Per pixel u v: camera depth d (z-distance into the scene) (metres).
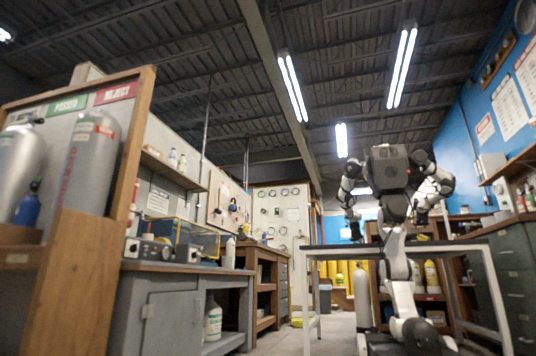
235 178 6.252
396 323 1.442
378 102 4.326
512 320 1.667
